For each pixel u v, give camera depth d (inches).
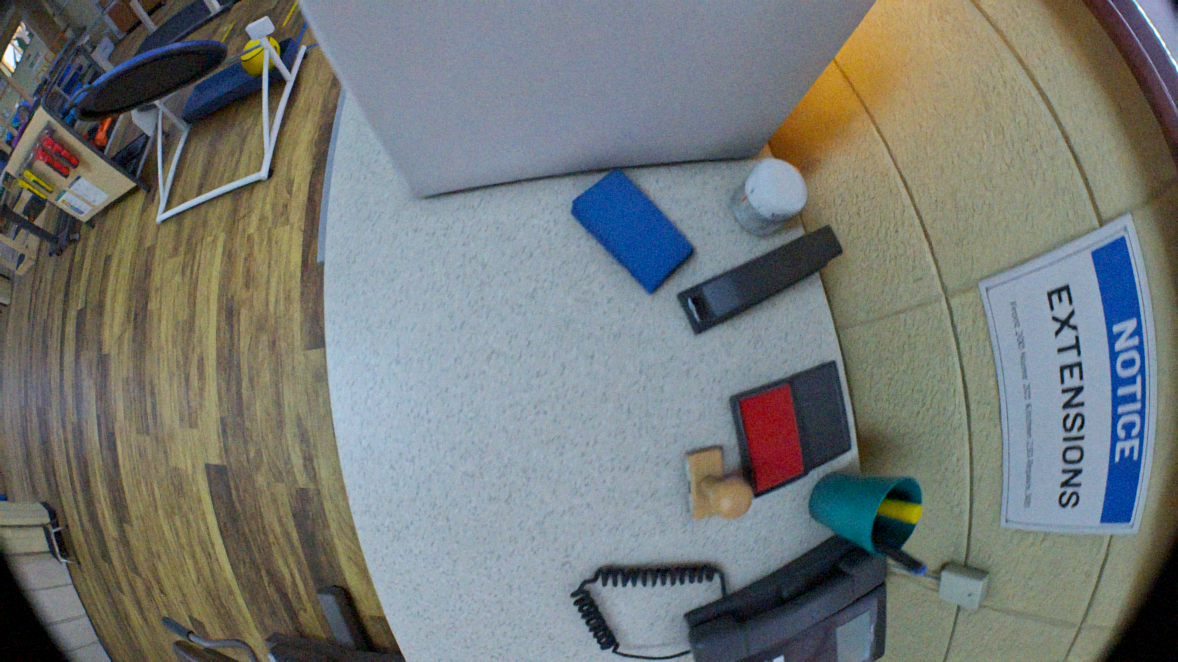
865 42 12.14
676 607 9.79
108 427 26.15
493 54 7.78
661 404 12.07
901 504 7.57
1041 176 5.74
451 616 9.04
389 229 13.03
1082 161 3.85
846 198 16.50
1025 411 6.60
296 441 34.56
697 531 10.79
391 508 10.13
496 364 12.01
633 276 12.93
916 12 8.73
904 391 13.59
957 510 9.07
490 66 8.13
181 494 27.71
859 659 6.92
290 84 48.05
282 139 46.46
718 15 7.51
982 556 6.66
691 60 9.06
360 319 11.96
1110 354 3.04
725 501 8.64
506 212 13.61
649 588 10.02
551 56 8.25
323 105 48.83
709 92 10.52
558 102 10.00
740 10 7.35
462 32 6.92
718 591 10.04
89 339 29.61
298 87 49.87
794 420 11.66
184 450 30.29
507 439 11.32
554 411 11.73
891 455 14.12
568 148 12.33
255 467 32.36
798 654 7.72
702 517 10.38
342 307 12.00
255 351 36.97
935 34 8.35
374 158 13.87
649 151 13.42
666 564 10.35
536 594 9.69
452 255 12.96
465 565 9.80
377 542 9.64
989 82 6.82
